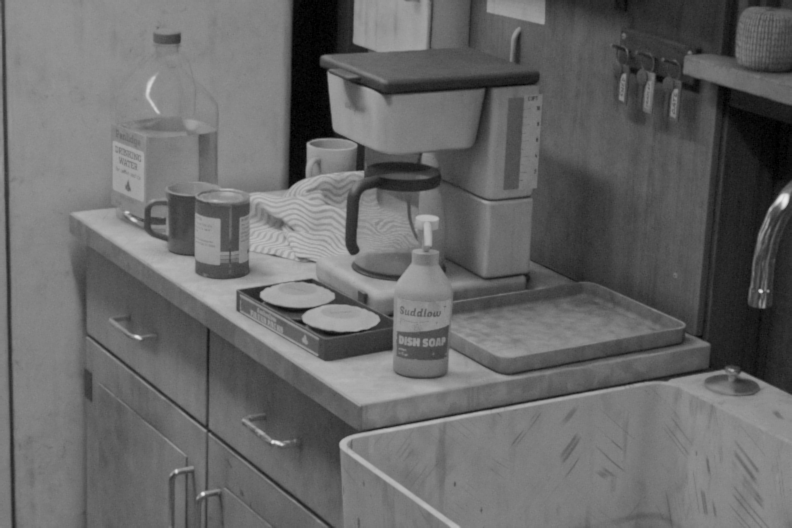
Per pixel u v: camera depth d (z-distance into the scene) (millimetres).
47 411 3083
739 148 2438
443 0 2847
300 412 2396
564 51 2682
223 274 2657
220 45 3066
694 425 2346
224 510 2629
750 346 2543
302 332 2381
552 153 2736
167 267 2704
